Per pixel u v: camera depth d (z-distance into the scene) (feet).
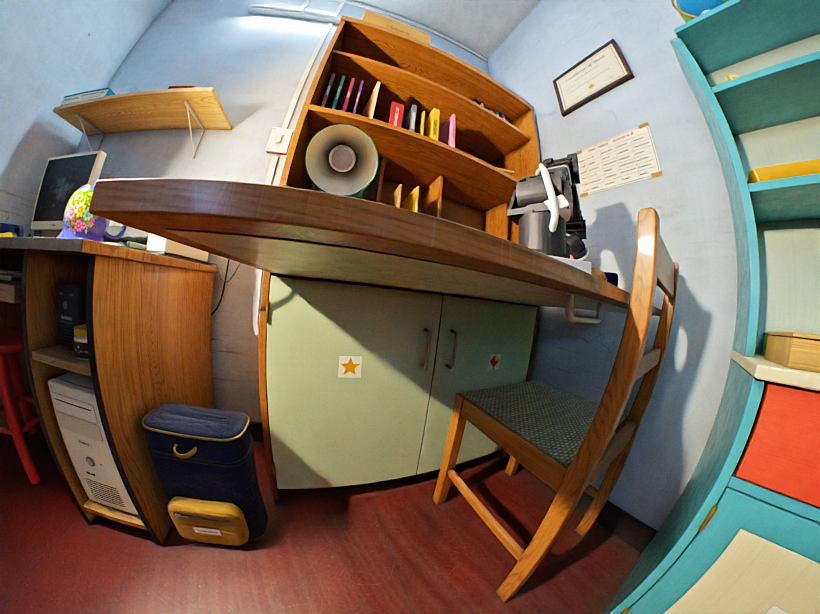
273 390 1.535
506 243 0.403
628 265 1.564
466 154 2.031
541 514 1.525
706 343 0.835
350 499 1.800
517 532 1.362
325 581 0.887
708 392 0.748
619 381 0.681
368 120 1.654
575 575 0.760
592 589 0.581
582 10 1.155
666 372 1.127
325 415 1.690
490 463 2.500
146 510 0.657
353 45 1.805
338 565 1.047
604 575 0.650
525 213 0.757
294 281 1.560
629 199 1.496
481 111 2.256
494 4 2.060
